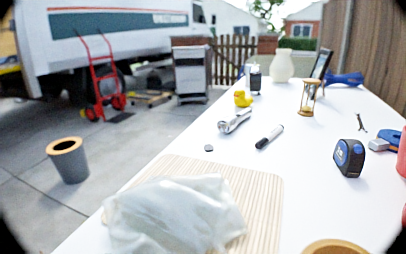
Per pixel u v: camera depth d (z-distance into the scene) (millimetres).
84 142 1978
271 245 237
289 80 1158
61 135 2137
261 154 441
